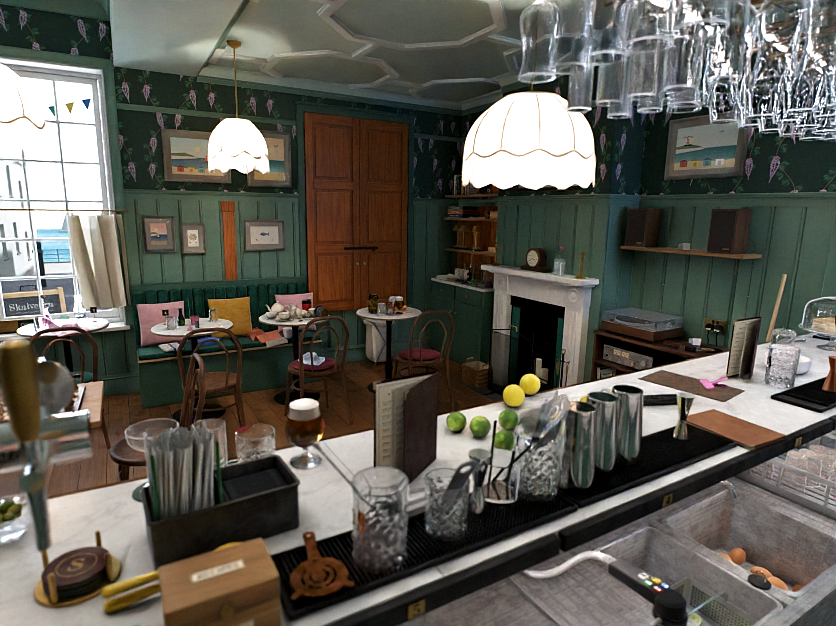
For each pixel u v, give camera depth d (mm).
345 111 5119
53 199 4228
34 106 2467
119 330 4475
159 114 4336
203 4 2848
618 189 3820
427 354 4246
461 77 4669
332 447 1296
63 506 1014
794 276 3080
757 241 3245
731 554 1550
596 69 3781
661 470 1197
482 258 5740
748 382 1847
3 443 595
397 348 5938
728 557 1526
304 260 5180
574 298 4045
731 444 1319
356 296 5540
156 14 3000
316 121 4987
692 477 1175
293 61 4245
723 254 3210
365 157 5308
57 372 637
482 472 989
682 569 1323
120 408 4222
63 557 823
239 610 682
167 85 4328
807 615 1104
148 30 3273
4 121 2319
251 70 4536
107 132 4172
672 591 963
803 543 1425
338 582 787
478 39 3559
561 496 1066
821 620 1160
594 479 1093
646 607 1107
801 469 1497
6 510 915
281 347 4730
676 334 3620
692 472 1195
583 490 1079
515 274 4462
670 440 1340
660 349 3409
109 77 4099
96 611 750
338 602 775
